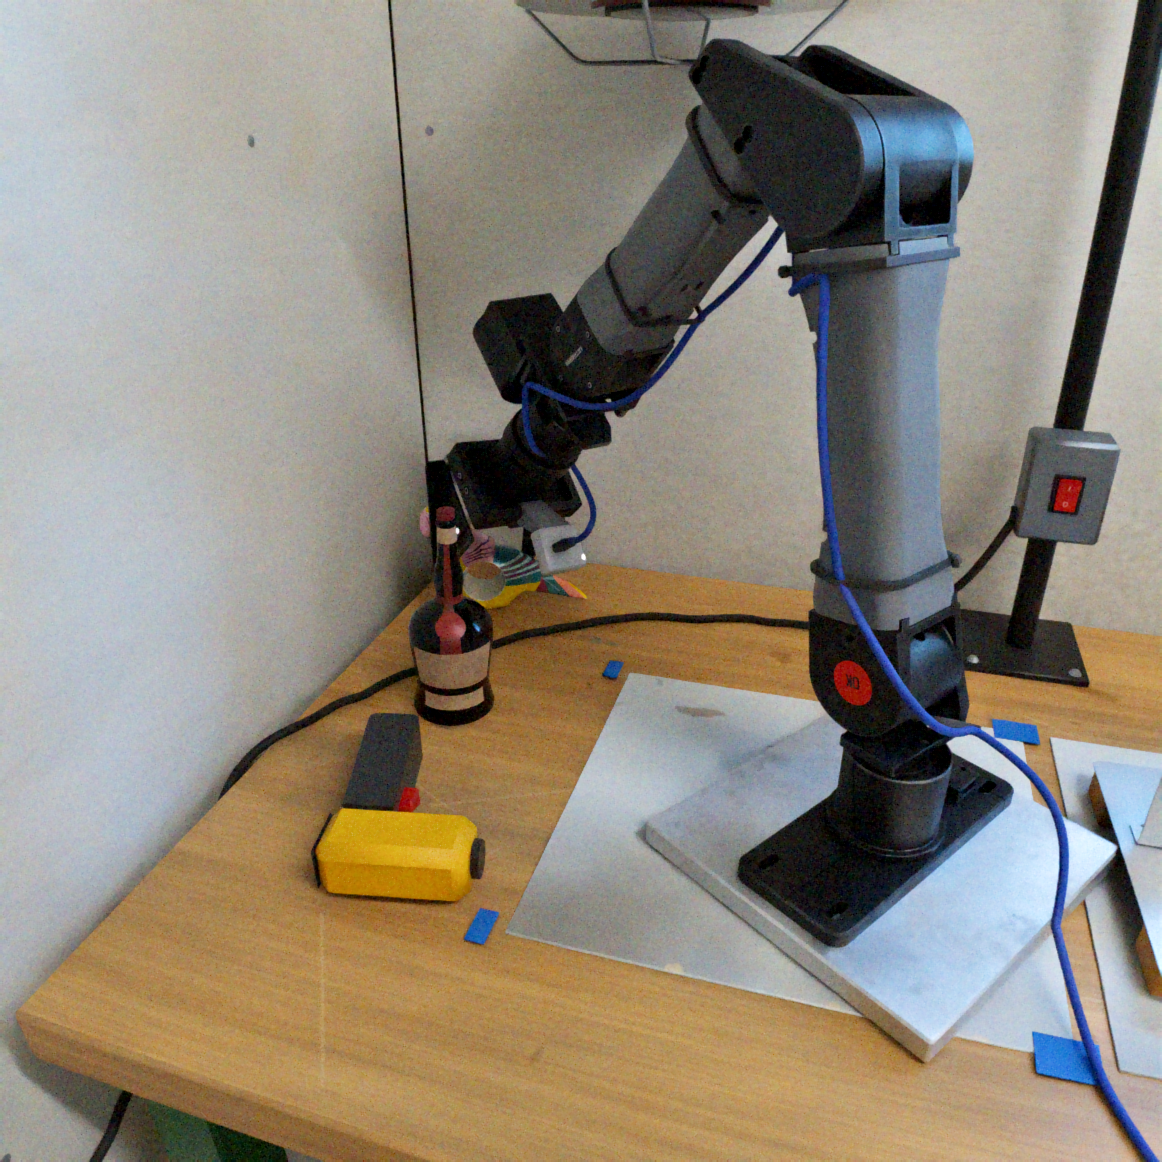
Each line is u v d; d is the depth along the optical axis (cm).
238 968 49.8
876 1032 46.0
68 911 55.6
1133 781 59.6
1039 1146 40.5
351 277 77.6
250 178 63.4
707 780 63.5
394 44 78.5
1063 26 64.3
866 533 47.3
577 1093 43.3
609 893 54.4
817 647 52.2
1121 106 59.4
